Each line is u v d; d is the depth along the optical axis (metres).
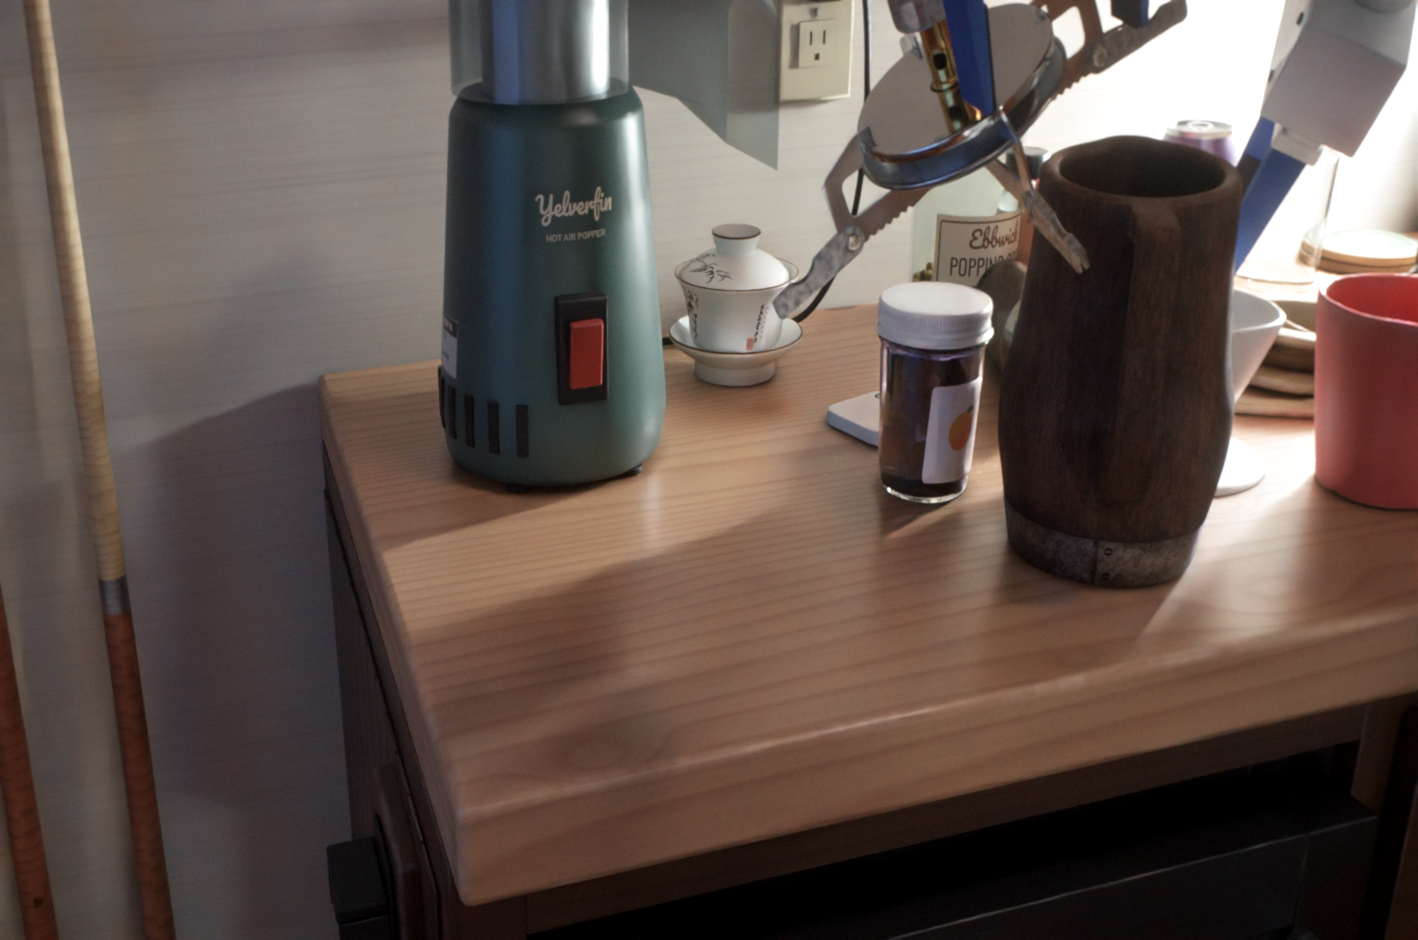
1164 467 0.764
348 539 1.032
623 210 0.900
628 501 0.923
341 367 1.167
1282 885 0.812
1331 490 0.904
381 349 1.172
